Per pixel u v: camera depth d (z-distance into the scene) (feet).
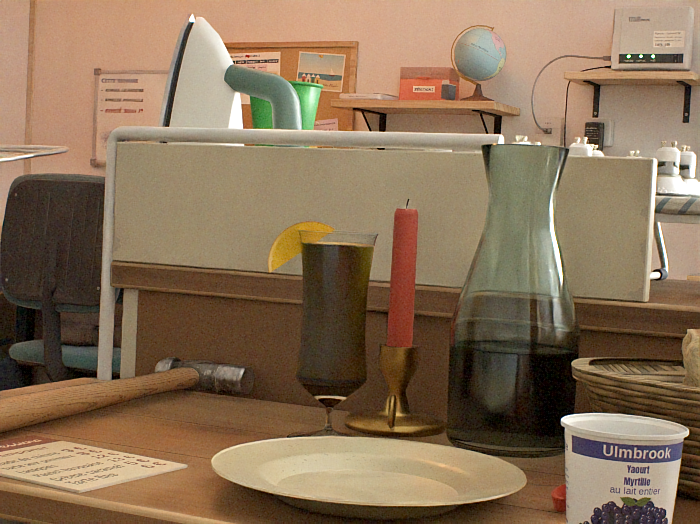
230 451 2.625
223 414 3.409
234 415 3.402
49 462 2.672
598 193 3.362
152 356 4.018
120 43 12.841
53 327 10.777
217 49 4.152
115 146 4.047
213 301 3.916
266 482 2.406
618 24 10.334
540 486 2.709
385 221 3.632
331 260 2.973
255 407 3.549
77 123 13.095
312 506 2.355
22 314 13.132
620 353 3.369
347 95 11.073
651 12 10.216
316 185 3.726
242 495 2.491
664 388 2.590
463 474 2.599
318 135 3.725
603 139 10.554
